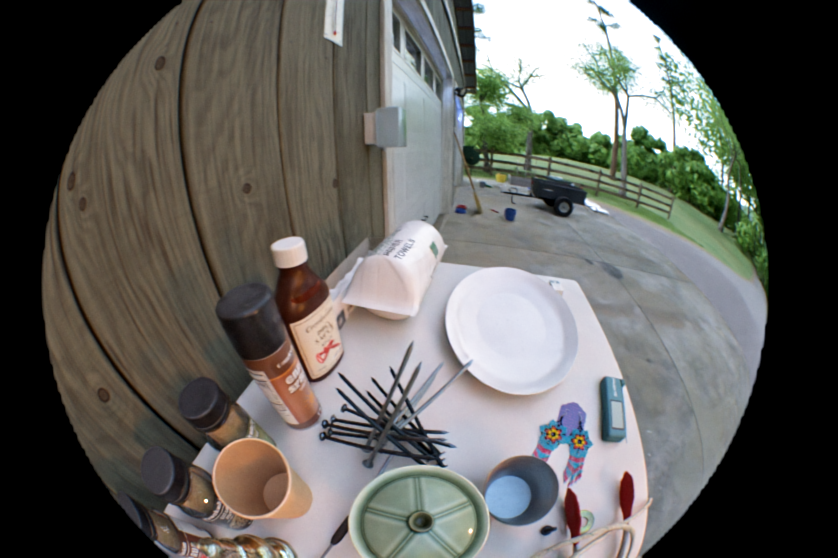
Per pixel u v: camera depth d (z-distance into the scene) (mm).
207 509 94
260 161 330
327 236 588
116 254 130
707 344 954
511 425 260
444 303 491
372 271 392
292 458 221
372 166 772
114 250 126
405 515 128
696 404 605
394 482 164
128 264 149
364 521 130
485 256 2384
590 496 148
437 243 511
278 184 387
